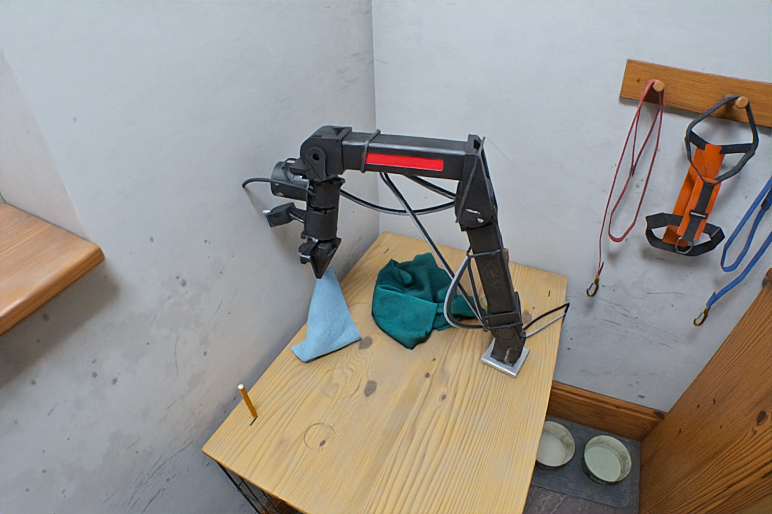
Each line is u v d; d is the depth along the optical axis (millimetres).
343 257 1054
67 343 405
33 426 377
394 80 929
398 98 953
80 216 390
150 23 395
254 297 745
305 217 683
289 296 859
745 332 778
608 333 1066
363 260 1091
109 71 371
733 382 773
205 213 577
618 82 703
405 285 976
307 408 726
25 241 412
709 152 652
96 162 392
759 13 521
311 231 679
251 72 577
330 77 777
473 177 540
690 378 1009
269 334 822
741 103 547
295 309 895
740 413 712
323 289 765
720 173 694
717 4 543
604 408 1213
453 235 1124
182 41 445
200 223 573
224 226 623
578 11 659
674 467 920
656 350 1017
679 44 606
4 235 428
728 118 619
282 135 695
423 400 735
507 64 790
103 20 345
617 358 1099
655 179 775
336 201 660
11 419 352
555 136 835
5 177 459
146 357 529
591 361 1153
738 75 585
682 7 570
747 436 666
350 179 978
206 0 453
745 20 536
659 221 741
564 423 1325
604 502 1069
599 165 823
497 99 847
